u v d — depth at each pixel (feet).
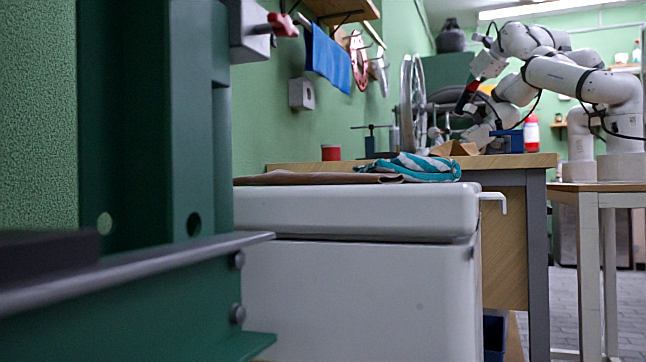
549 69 3.891
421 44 13.759
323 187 1.665
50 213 1.969
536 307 3.177
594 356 3.162
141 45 1.351
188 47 1.189
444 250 1.487
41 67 1.944
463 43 11.317
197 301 1.159
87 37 1.253
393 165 2.124
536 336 3.176
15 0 1.843
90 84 1.259
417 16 13.063
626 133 3.612
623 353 6.950
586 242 3.180
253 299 1.743
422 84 8.310
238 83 3.495
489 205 3.419
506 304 3.374
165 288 1.046
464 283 1.492
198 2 1.235
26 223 1.866
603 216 5.764
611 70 14.497
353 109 6.520
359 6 4.870
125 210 1.371
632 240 13.148
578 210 3.212
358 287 1.592
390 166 2.112
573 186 3.361
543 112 15.627
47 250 0.710
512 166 3.175
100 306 0.870
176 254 0.917
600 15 14.951
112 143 1.329
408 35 11.426
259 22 1.535
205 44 1.262
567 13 15.323
